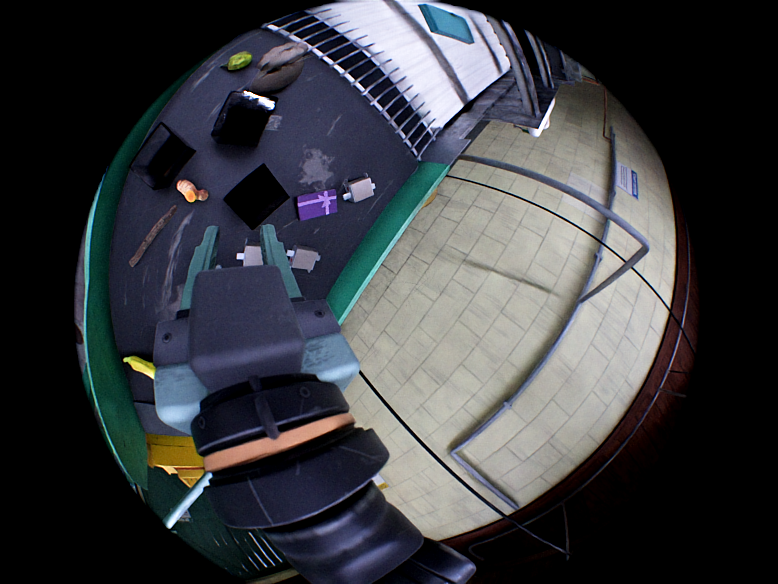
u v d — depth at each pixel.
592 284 0.697
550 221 0.894
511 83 0.267
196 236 0.213
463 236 1.262
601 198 0.611
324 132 0.249
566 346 0.762
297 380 0.050
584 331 0.703
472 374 1.065
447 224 1.350
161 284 0.190
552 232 0.885
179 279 0.220
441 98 0.326
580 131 0.579
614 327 0.566
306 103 0.184
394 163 0.385
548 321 0.857
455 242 1.291
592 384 0.599
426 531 0.821
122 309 0.115
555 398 0.731
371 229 0.489
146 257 0.141
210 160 0.153
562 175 0.810
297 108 0.183
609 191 0.532
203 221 0.209
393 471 1.175
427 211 1.475
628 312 0.501
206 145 0.128
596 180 0.612
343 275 0.514
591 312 0.687
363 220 0.445
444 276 1.298
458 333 1.171
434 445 1.074
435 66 0.221
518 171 0.394
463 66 0.230
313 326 0.075
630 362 0.438
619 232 0.541
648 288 0.379
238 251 0.293
